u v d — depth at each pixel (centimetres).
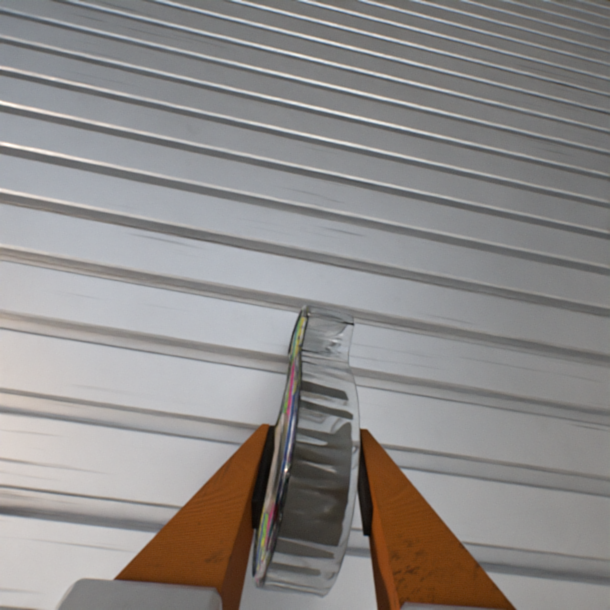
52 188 21.4
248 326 19.2
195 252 20.9
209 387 17.3
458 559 6.7
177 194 22.7
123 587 5.6
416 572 6.4
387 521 7.6
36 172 21.7
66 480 14.6
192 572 6.3
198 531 7.2
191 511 7.7
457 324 21.5
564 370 21.2
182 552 6.7
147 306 18.8
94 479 14.8
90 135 23.9
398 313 21.2
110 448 15.4
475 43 39.9
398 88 32.9
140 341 19.0
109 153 23.4
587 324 23.1
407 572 6.4
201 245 21.2
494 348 21.1
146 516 15.5
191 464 15.7
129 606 5.4
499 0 47.7
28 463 14.7
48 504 15.1
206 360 18.1
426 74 34.9
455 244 25.9
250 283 20.5
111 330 18.0
